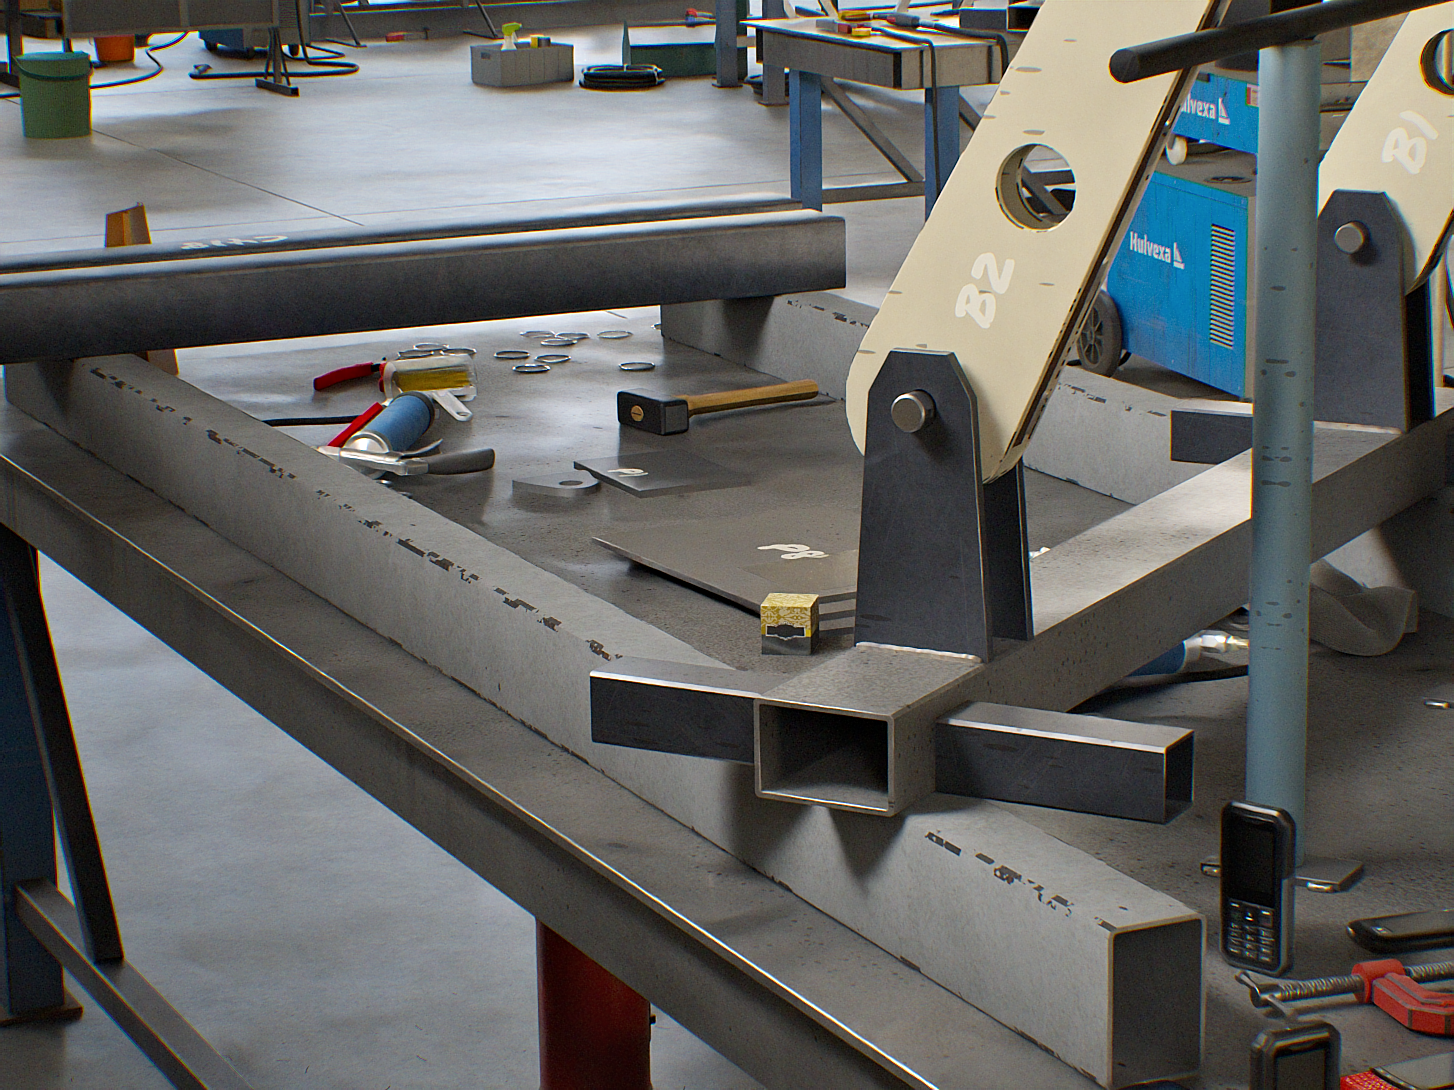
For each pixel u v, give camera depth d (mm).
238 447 4174
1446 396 3936
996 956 2669
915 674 2869
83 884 4874
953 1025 2680
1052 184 12495
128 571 4409
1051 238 2817
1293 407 2904
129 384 4557
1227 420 3974
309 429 4874
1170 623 3228
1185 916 2546
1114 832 3122
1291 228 2872
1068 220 2807
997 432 2873
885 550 2921
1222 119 9218
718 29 17087
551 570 4077
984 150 2829
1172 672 3592
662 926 3065
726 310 5295
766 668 3658
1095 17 2761
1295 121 2853
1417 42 3677
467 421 4911
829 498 4414
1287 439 2910
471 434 4825
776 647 3705
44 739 4948
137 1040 4672
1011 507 2944
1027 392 2854
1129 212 2822
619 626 3349
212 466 4258
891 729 2759
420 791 3565
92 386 4682
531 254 4973
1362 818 3149
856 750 2932
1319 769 3292
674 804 3164
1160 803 2740
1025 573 2953
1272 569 2936
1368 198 3714
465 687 3597
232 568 4109
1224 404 4015
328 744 3802
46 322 4709
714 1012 2988
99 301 4733
